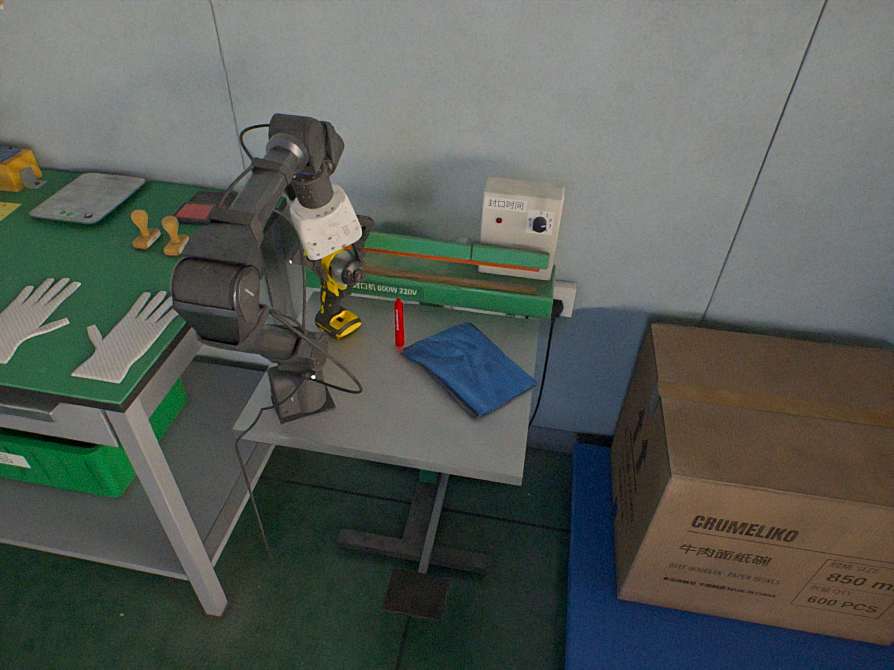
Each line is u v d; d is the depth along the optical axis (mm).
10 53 1406
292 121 829
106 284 1205
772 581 1271
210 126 1428
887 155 1189
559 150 1307
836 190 1250
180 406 1751
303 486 1811
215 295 680
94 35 1339
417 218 1481
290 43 1270
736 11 1085
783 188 1268
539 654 1462
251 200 746
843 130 1176
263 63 1308
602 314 1558
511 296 1220
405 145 1366
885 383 1305
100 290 1190
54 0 1306
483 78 1241
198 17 1271
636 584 1367
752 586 1295
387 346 1175
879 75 1106
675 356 1358
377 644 1473
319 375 1008
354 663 1440
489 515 1747
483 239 1217
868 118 1154
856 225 1289
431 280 1244
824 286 1392
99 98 1436
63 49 1374
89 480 1493
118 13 1298
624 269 1462
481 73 1236
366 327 1216
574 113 1251
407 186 1431
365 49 1249
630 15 1120
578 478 1679
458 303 1257
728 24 1100
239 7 1243
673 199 1328
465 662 1446
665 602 1395
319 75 1301
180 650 1455
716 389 1281
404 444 995
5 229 1352
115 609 1526
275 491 1796
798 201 1279
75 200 1419
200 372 1880
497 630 1503
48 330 1094
